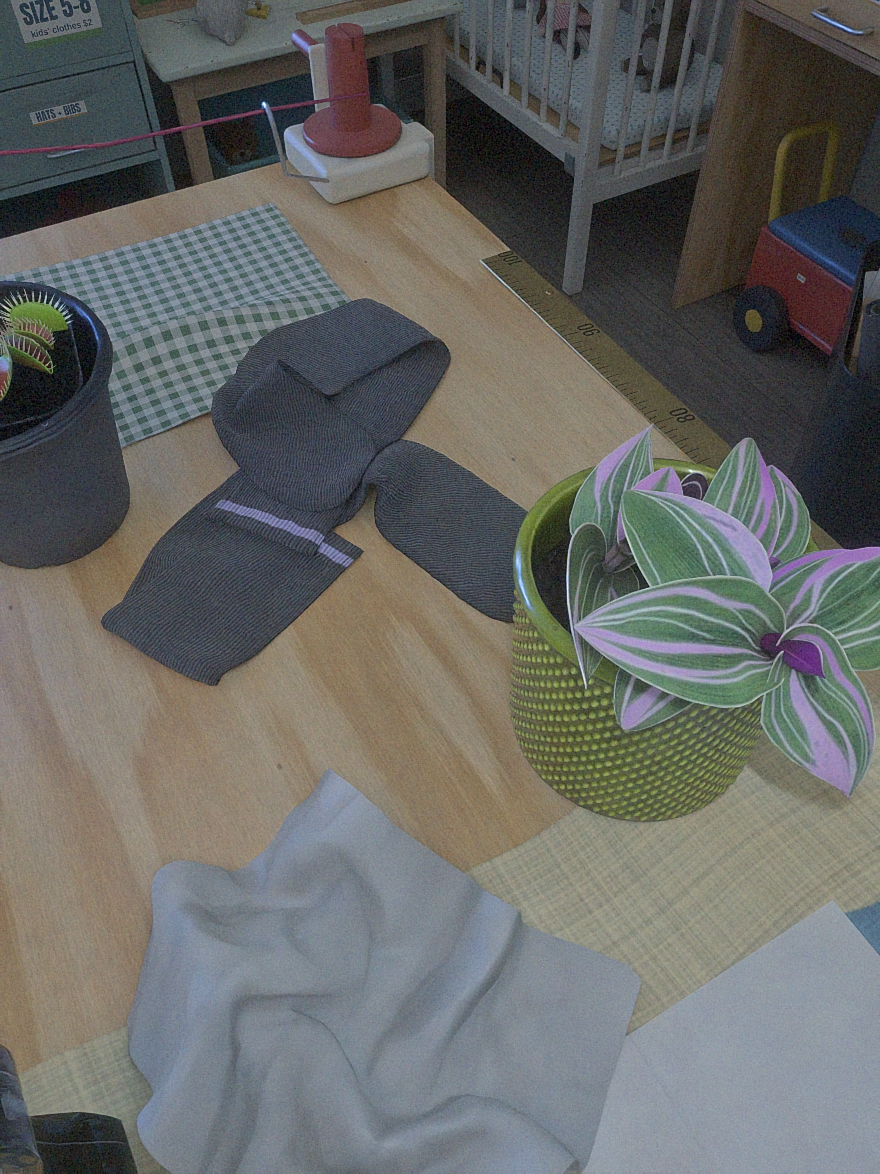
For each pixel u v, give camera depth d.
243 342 0.611
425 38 2.063
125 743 0.427
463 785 0.411
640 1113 0.329
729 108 1.779
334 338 0.606
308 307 0.630
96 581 0.488
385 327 0.601
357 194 0.722
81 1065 0.341
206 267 0.670
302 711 0.436
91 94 1.838
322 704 0.439
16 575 0.491
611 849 0.391
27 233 0.703
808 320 1.899
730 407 1.912
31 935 0.373
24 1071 0.340
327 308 0.633
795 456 1.659
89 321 0.447
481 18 2.330
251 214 0.714
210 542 0.490
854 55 1.478
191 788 0.412
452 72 2.241
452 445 0.550
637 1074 0.337
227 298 0.645
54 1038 0.349
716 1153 0.321
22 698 0.443
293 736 0.428
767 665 0.287
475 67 2.267
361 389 0.577
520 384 0.584
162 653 0.446
